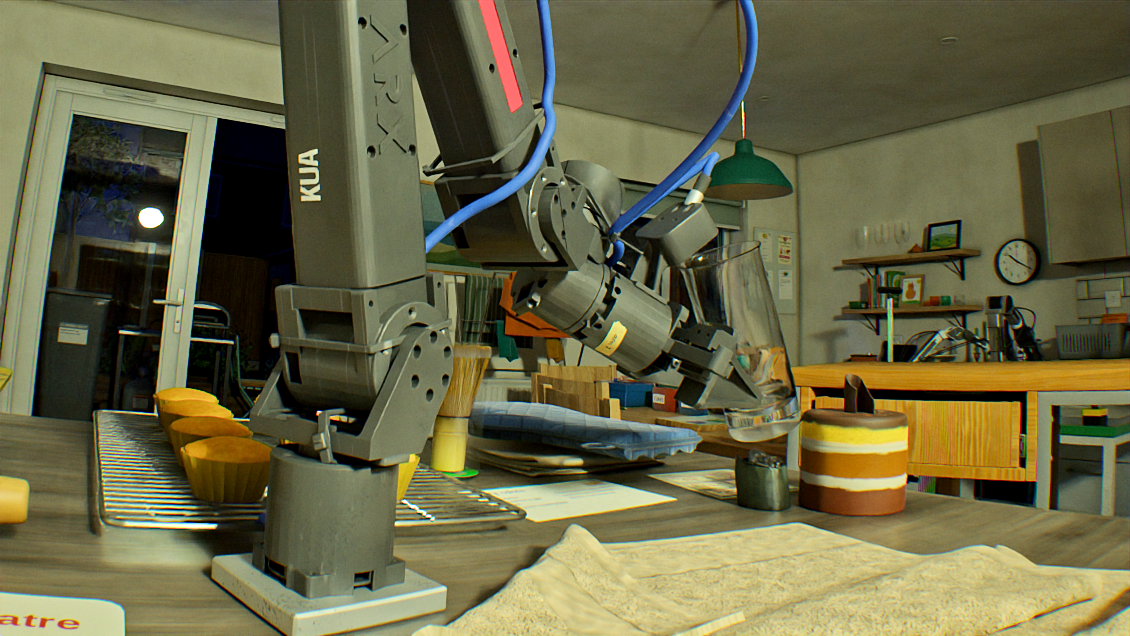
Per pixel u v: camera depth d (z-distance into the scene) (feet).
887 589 0.940
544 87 1.564
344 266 1.132
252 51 12.835
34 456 1.716
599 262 1.710
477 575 1.228
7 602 0.844
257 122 13.341
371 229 1.124
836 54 11.504
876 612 0.853
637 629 0.928
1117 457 8.624
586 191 1.735
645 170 15.929
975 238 13.362
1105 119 10.302
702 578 1.184
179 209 12.525
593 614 0.987
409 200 1.201
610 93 14.382
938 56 11.138
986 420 3.583
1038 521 1.404
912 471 3.799
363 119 1.134
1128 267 10.450
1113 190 10.020
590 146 15.435
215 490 1.381
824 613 0.865
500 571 1.256
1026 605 0.839
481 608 0.974
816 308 16.711
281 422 1.120
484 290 12.934
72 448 1.885
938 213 14.239
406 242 1.185
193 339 16.906
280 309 1.192
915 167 14.933
